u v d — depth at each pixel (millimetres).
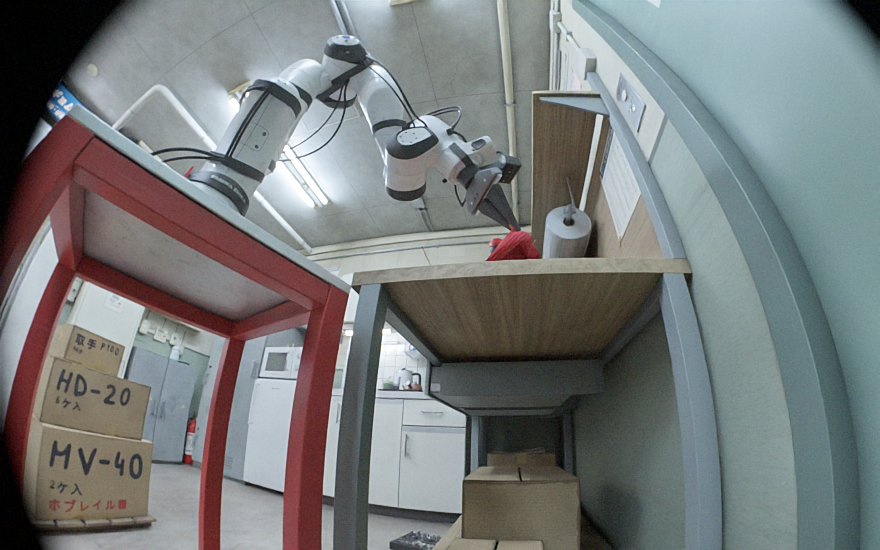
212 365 2068
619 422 836
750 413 294
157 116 1192
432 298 548
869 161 119
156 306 370
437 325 674
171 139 1416
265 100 358
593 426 1155
